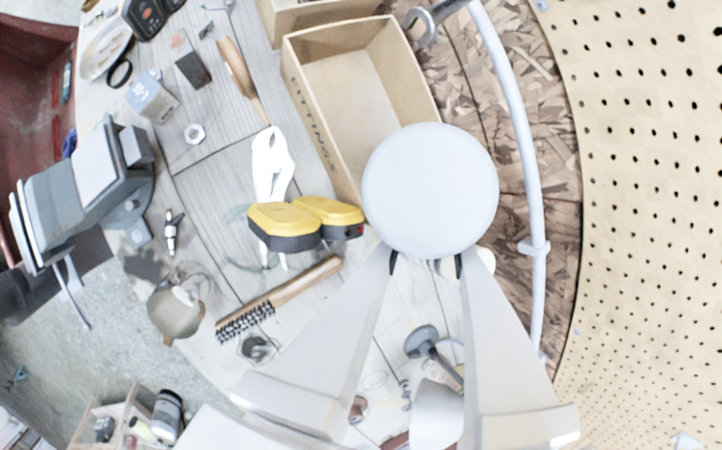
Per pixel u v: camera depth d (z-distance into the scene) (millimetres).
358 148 402
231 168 337
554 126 196
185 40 181
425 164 98
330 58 352
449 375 492
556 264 269
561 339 292
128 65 205
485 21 174
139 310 896
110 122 165
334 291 439
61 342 545
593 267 191
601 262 178
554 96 177
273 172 363
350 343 68
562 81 159
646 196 106
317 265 401
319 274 397
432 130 94
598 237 175
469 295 82
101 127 151
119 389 814
